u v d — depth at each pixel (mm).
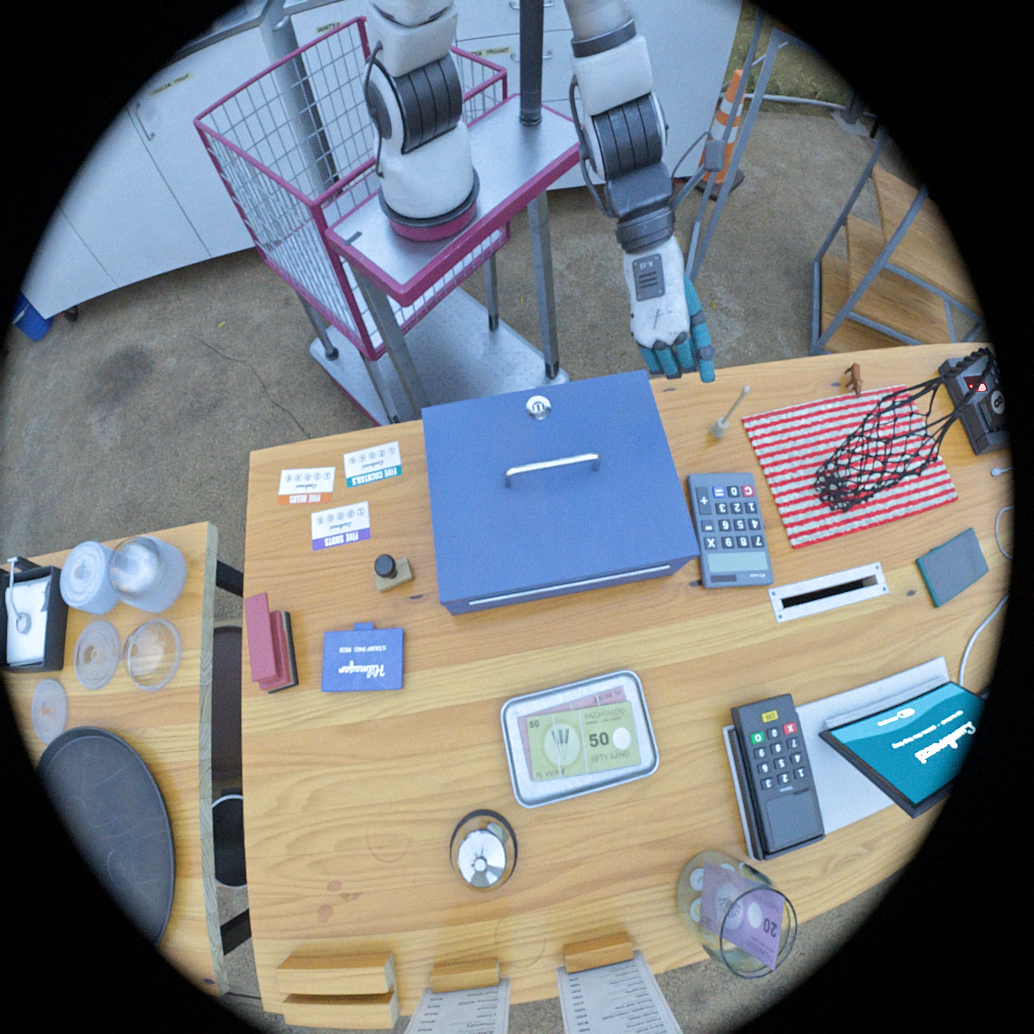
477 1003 426
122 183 1402
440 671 610
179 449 1634
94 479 1613
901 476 509
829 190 1989
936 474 667
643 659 604
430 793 561
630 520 569
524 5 653
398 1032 1021
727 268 1814
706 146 406
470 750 576
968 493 658
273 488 711
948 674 568
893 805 518
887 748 474
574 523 571
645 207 438
